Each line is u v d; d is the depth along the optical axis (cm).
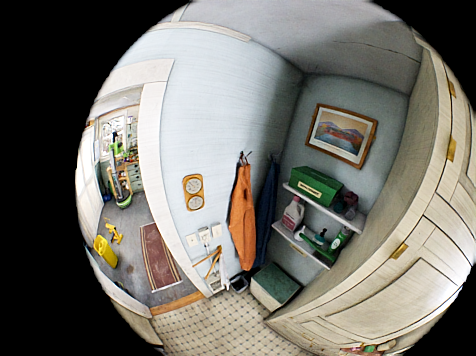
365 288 23.5
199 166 53.2
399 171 33.2
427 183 13.0
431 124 11.3
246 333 77.9
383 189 51.6
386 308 17.9
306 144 80.3
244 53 36.2
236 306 110.1
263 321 99.4
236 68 39.6
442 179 10.2
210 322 75.9
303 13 11.7
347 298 27.6
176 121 35.1
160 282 86.6
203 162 54.0
